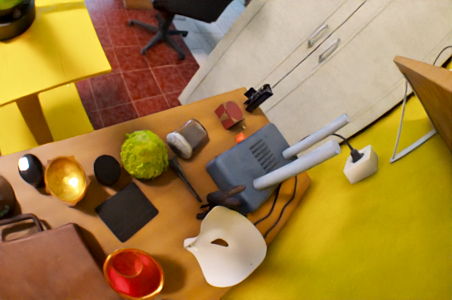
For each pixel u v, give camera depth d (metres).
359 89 0.681
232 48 1.008
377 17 0.599
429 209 0.152
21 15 0.228
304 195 0.560
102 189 0.251
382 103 0.630
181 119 0.468
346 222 0.290
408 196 0.219
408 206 0.198
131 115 1.118
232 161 0.403
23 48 0.242
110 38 1.348
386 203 0.252
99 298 0.090
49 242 0.103
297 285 0.190
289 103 0.868
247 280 0.263
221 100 0.603
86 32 0.398
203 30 2.304
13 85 0.196
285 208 0.469
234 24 0.979
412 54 0.538
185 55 1.695
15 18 0.213
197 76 1.195
